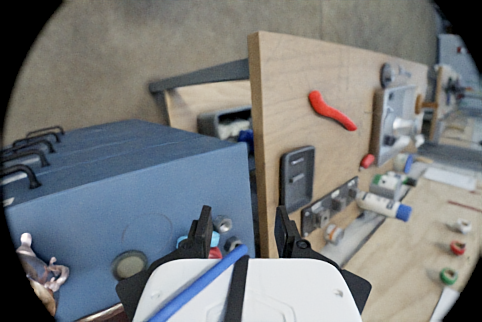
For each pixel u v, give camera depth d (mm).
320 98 510
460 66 4752
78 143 532
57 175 296
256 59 416
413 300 527
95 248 269
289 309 87
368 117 773
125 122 898
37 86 784
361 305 108
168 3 1042
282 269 106
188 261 109
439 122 1486
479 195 968
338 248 795
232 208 410
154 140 478
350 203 841
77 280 260
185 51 1167
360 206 888
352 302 91
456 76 2538
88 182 256
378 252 724
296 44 459
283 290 95
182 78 755
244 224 440
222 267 97
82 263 261
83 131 761
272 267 107
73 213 245
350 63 616
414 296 538
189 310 84
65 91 864
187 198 343
